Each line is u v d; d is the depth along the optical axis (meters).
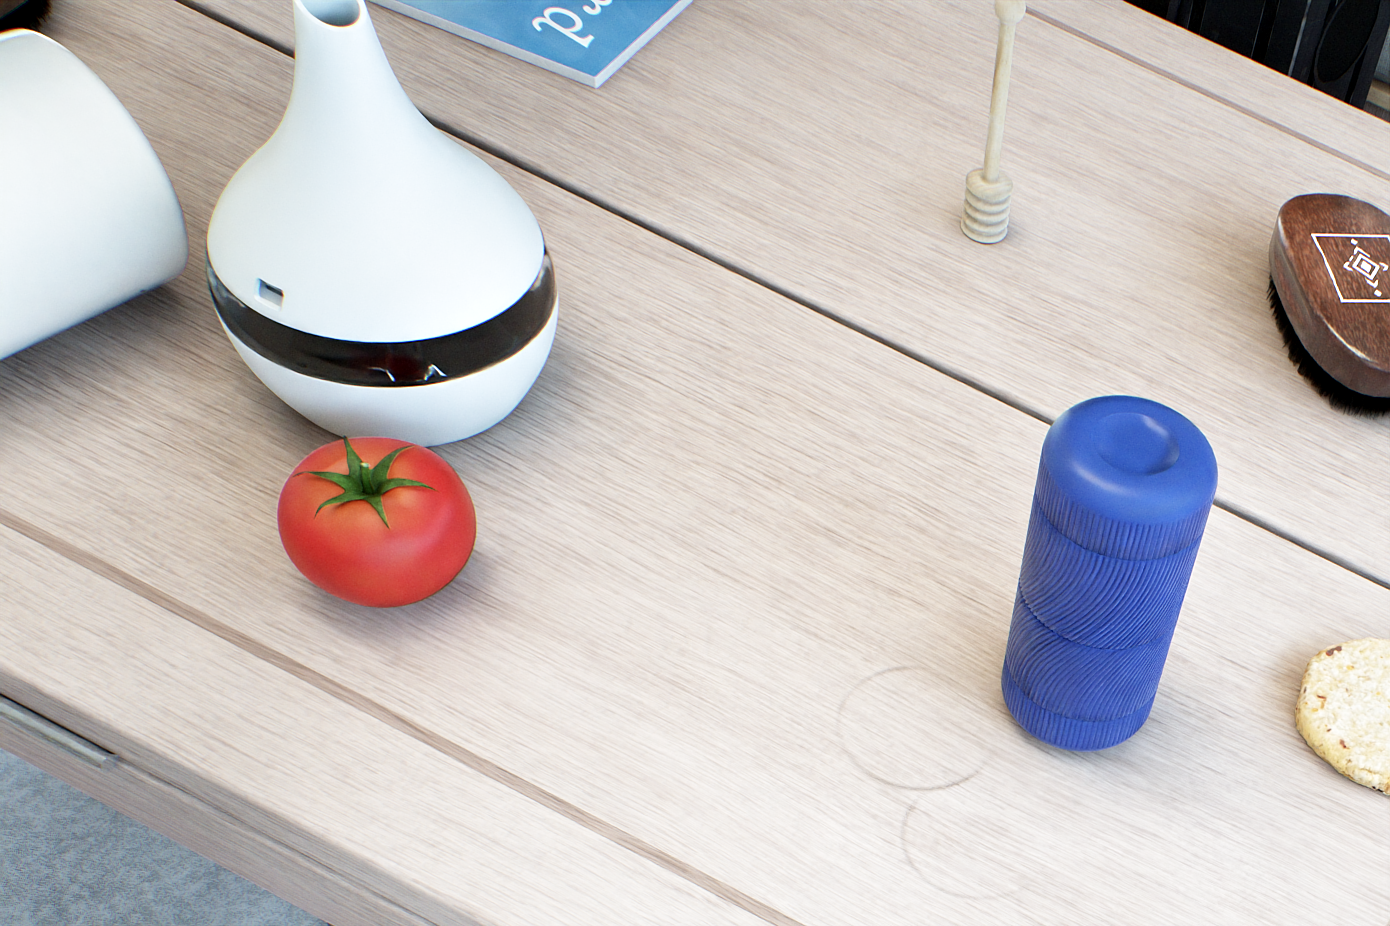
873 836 0.567
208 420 0.606
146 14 0.721
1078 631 0.546
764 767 0.573
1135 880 0.579
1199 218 0.796
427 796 0.540
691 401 0.661
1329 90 0.983
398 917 0.544
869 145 0.774
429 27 0.756
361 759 0.543
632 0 0.788
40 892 1.042
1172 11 0.950
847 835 0.565
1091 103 0.829
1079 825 0.587
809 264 0.720
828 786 0.574
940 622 0.625
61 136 0.560
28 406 0.593
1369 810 0.618
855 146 0.772
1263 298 0.772
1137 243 0.775
